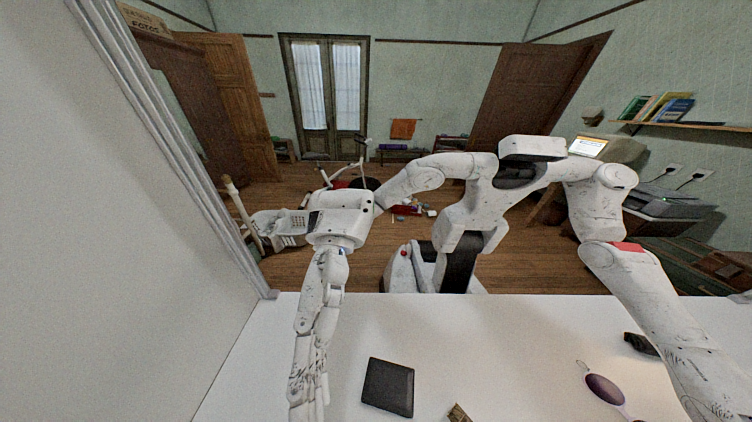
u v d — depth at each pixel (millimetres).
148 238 301
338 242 238
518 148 435
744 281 914
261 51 2990
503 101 2322
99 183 243
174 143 308
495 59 3085
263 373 463
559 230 2015
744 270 916
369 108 3514
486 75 3218
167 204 328
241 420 394
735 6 1246
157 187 312
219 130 2184
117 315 266
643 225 1344
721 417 268
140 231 290
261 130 2520
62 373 219
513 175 537
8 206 182
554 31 2438
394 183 584
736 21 1241
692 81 1402
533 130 2566
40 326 202
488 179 514
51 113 205
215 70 2120
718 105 1296
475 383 456
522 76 2169
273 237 1495
